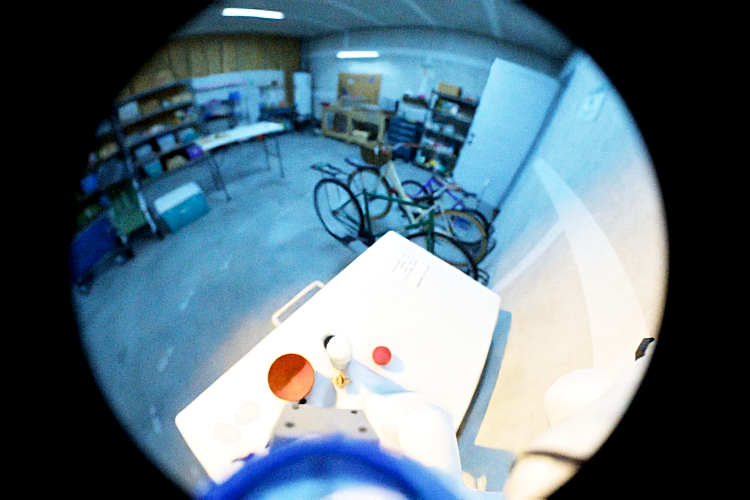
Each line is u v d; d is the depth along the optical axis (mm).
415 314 591
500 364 569
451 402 411
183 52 1712
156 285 1270
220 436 276
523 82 1663
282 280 1568
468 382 450
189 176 2773
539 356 405
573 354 288
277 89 4054
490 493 103
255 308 1353
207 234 1811
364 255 741
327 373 440
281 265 1675
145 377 756
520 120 2033
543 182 1103
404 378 452
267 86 3783
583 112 621
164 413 660
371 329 541
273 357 444
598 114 448
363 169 1271
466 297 659
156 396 709
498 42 1713
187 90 2390
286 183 2735
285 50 3415
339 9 1788
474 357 503
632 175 240
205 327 1160
